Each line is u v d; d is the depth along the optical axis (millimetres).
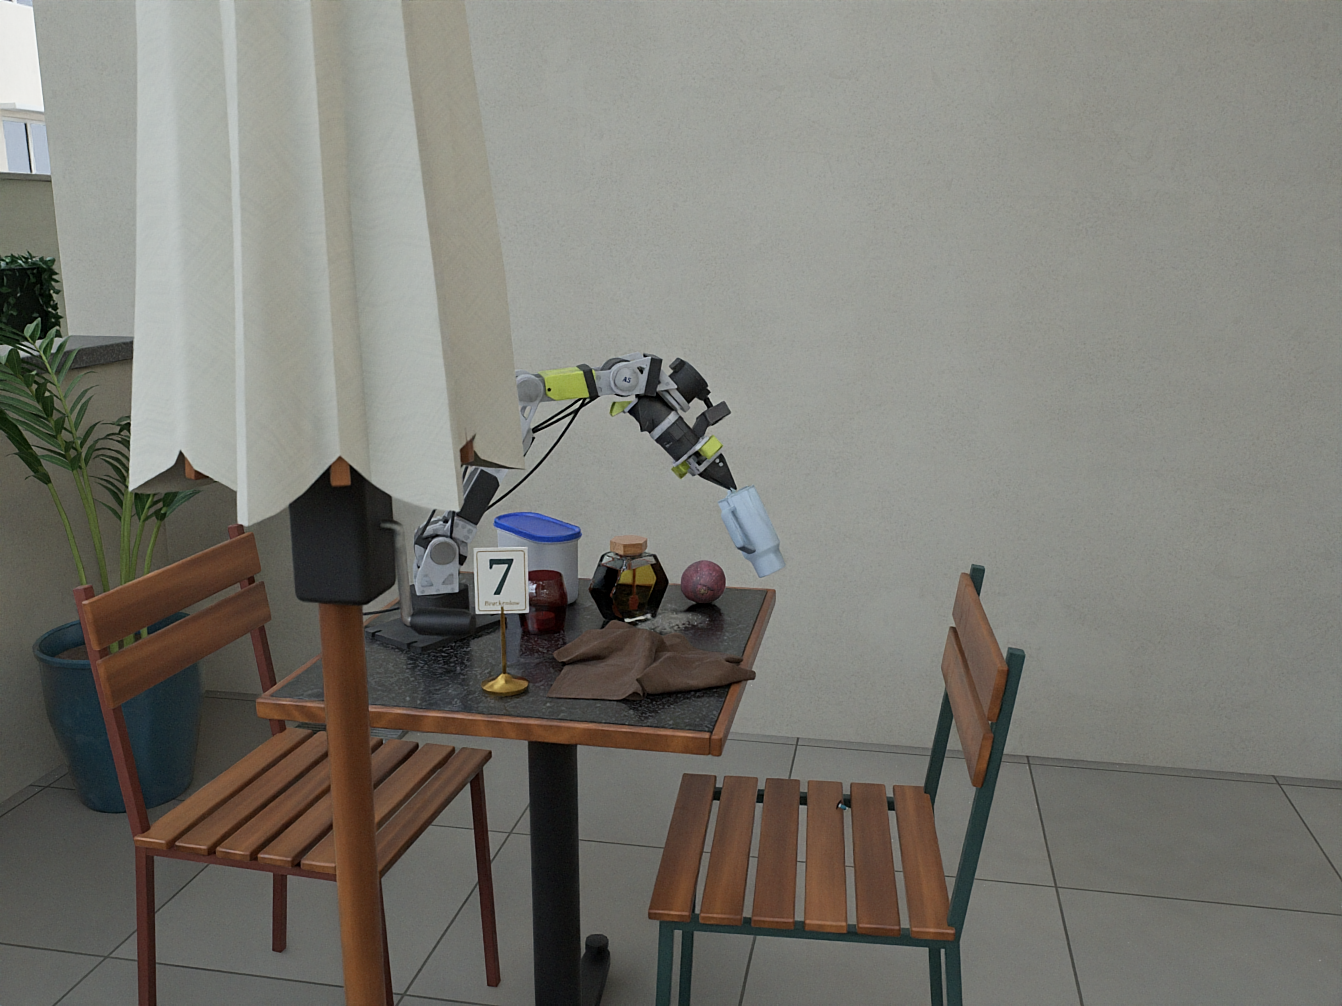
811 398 3040
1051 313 2885
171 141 933
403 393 968
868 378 3002
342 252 941
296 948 2297
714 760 3105
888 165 2882
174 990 2171
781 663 3210
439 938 2330
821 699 3210
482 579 1571
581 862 2608
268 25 892
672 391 1830
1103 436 2924
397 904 2446
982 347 2933
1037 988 2180
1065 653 3058
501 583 1574
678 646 1737
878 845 1781
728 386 3074
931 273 2918
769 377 3048
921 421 3000
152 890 1847
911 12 2799
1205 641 2985
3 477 2838
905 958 2268
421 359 960
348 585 1074
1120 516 2958
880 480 3052
